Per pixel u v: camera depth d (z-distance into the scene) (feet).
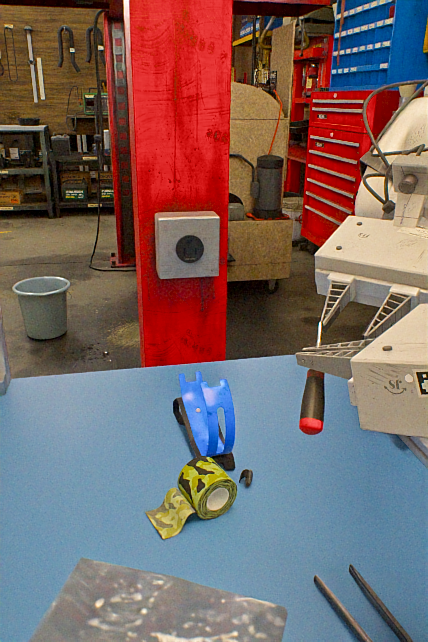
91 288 11.611
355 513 2.121
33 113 18.399
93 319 9.981
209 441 2.214
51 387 3.021
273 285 11.266
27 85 18.043
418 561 1.902
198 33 3.082
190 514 2.107
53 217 18.491
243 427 2.671
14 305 10.612
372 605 1.734
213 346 3.875
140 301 3.860
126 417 2.744
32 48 17.663
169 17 3.022
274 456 2.456
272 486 2.264
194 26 3.064
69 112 18.606
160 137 3.258
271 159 10.144
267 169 10.213
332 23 14.511
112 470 2.351
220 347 3.889
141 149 3.262
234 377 3.152
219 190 3.451
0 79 17.822
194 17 3.047
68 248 14.689
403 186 1.722
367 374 1.089
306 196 13.895
